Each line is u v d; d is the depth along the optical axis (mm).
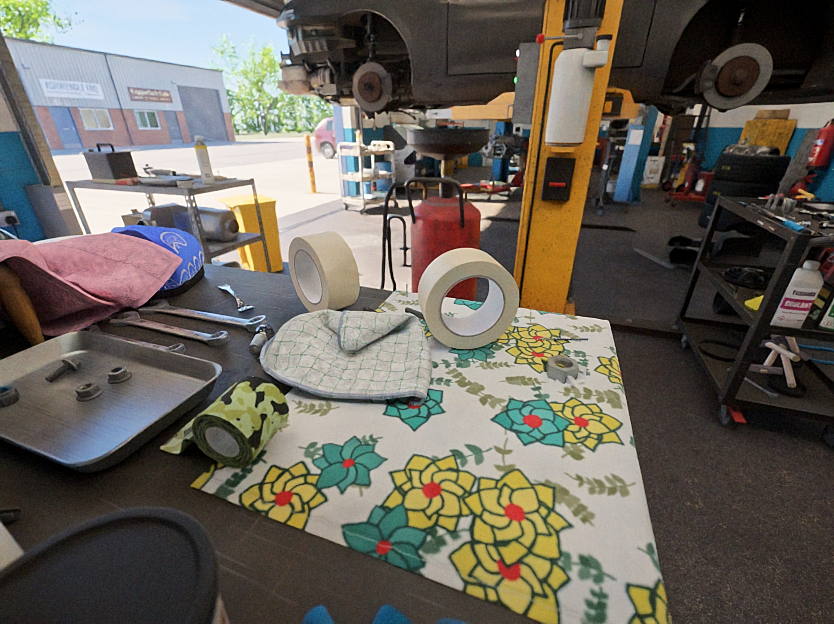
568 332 503
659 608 214
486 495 281
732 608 991
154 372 411
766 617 973
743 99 2204
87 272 561
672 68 2480
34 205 2520
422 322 530
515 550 245
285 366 409
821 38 2137
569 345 474
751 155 4255
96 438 324
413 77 2642
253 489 286
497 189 6356
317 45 2970
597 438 331
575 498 279
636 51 2192
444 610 215
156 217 2307
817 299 1579
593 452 318
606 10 1695
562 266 2241
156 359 414
